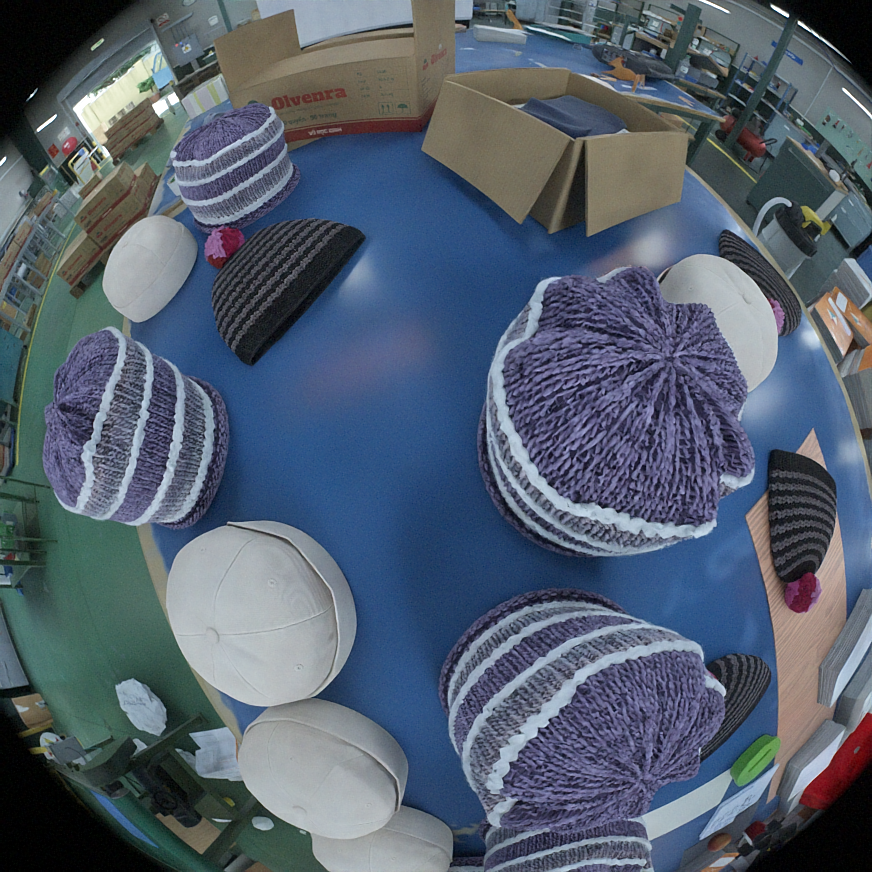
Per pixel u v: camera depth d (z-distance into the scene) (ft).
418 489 1.109
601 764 0.351
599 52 2.381
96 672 2.426
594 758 0.360
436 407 1.178
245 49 0.887
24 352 4.424
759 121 4.356
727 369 0.534
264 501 1.093
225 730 2.589
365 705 0.905
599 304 0.586
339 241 1.286
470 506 1.095
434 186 1.478
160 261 1.137
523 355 0.594
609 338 0.557
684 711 0.376
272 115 1.008
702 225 1.481
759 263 1.262
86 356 0.571
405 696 0.920
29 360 4.292
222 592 0.647
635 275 0.638
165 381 0.823
